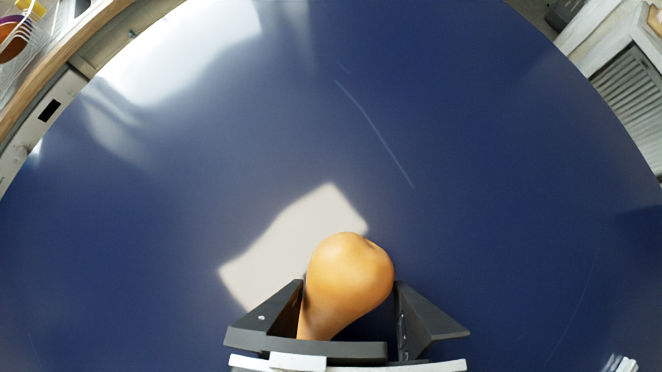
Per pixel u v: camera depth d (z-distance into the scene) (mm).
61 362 187
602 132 249
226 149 260
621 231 208
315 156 253
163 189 251
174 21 331
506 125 255
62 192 258
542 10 1551
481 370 186
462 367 78
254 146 259
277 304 133
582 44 820
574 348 176
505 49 288
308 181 246
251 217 239
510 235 222
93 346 198
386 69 279
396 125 259
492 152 247
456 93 268
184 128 270
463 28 299
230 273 225
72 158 272
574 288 198
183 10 338
